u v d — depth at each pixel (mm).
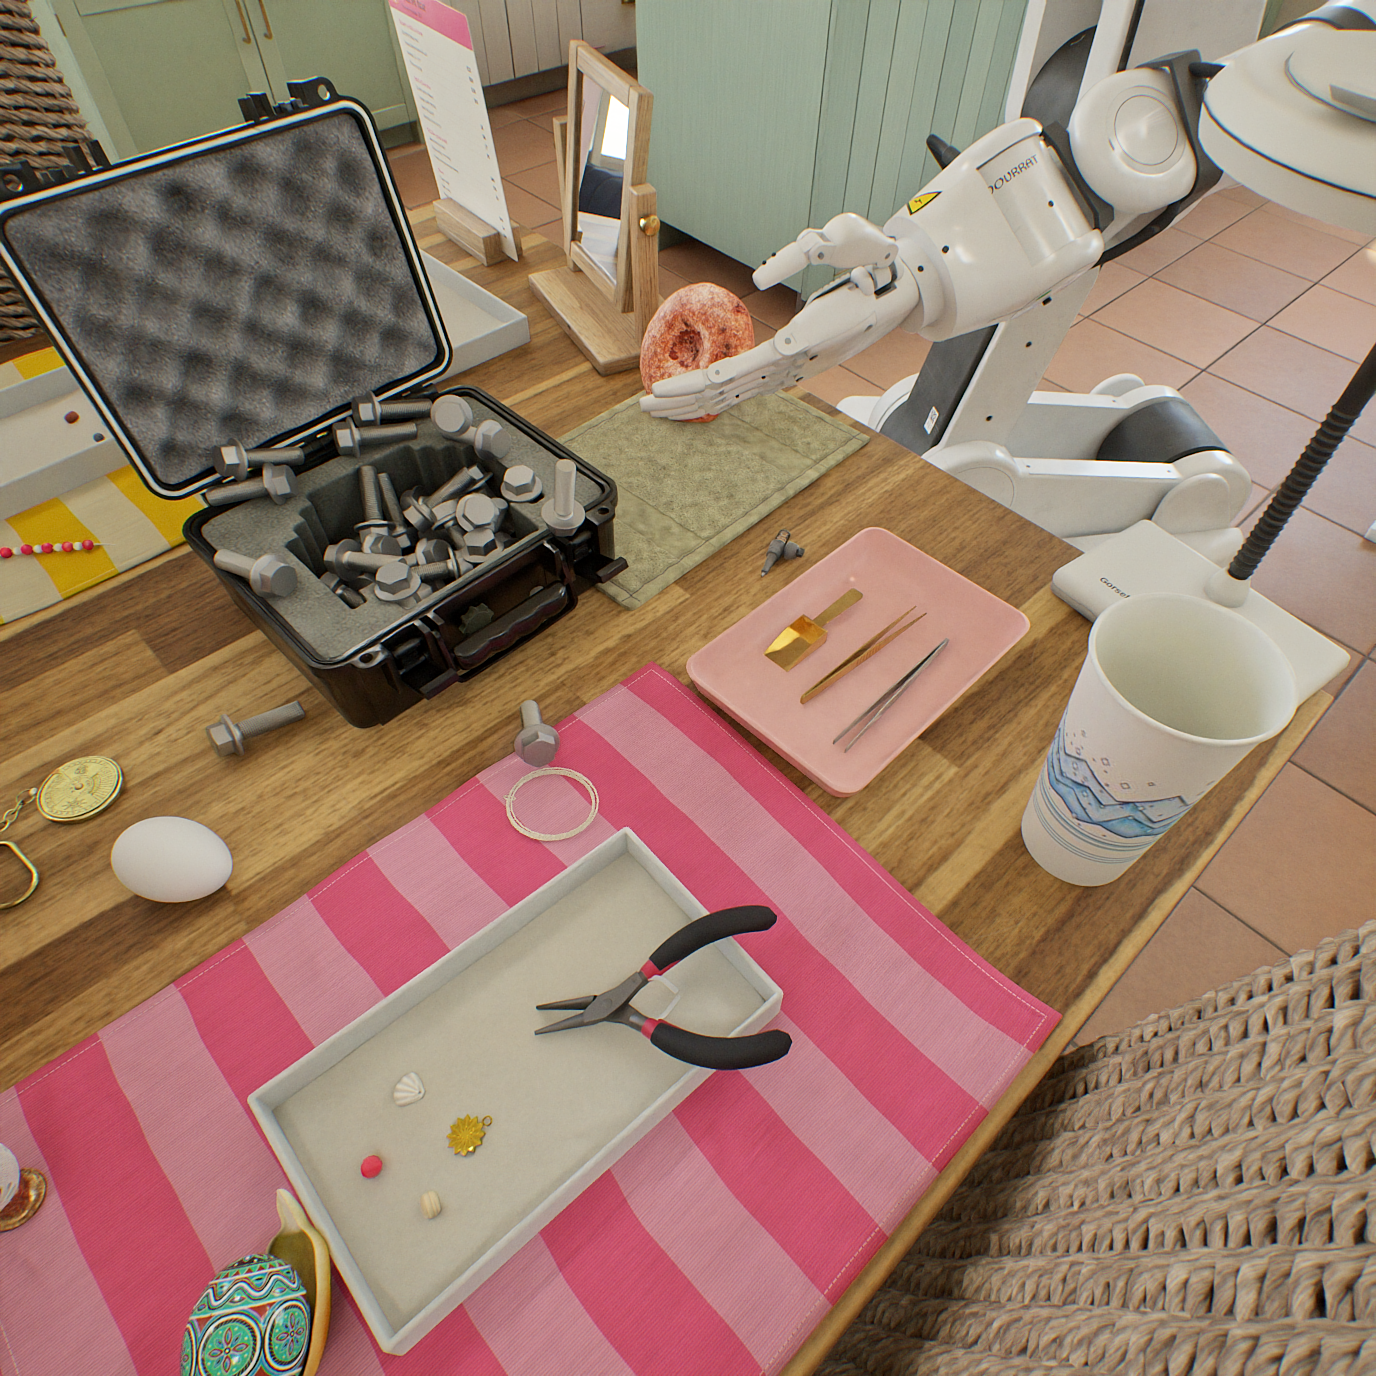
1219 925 1310
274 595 536
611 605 637
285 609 533
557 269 902
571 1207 402
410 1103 422
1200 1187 303
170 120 2422
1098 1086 438
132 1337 367
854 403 1447
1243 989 366
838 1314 381
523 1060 437
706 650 586
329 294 593
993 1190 467
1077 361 2249
